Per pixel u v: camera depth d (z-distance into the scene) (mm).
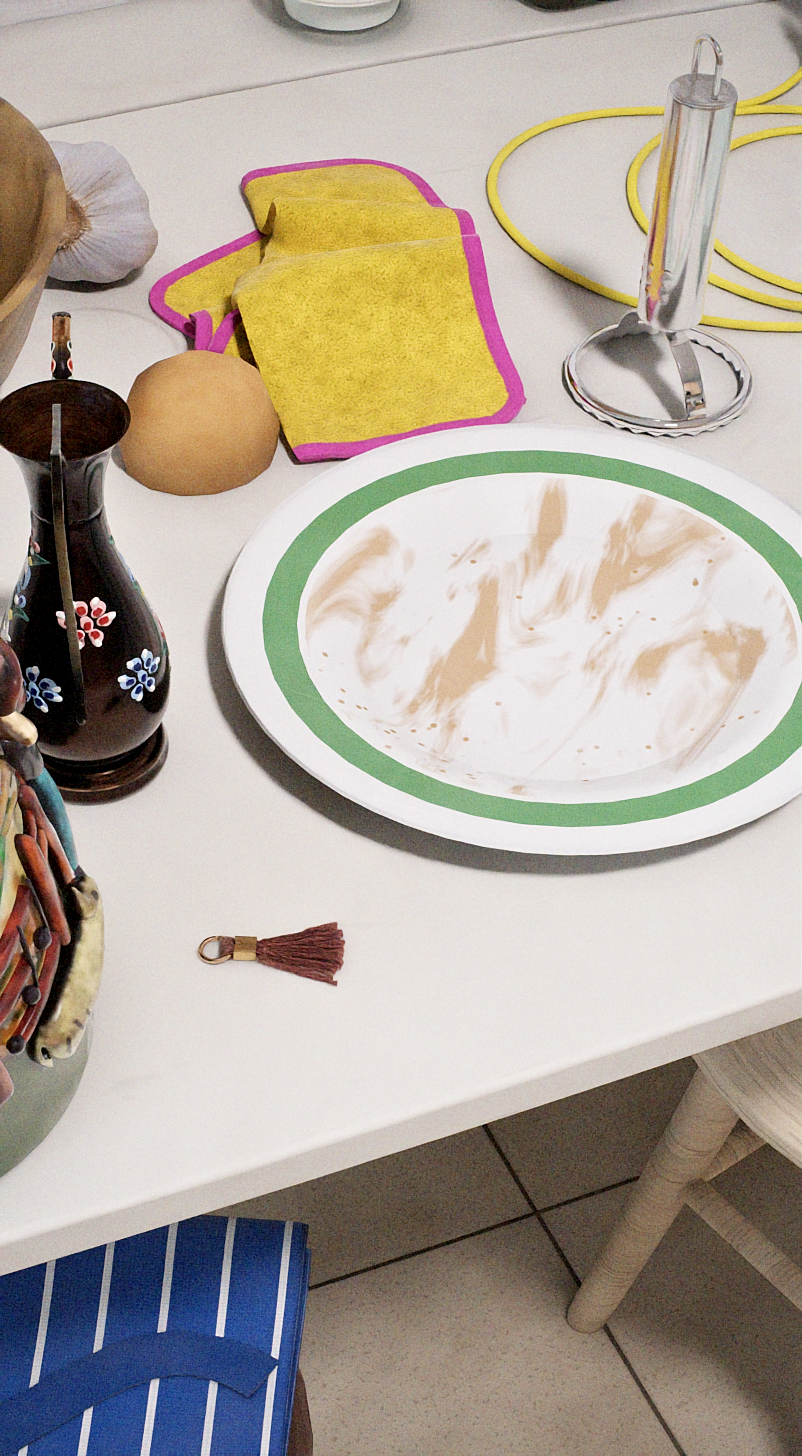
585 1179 1455
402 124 952
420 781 681
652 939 666
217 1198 617
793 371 846
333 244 865
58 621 640
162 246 887
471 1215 1434
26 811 585
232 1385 863
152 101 960
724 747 699
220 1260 900
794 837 693
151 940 660
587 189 923
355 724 697
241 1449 846
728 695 725
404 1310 1386
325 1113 622
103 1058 632
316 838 688
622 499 772
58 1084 610
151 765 695
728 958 662
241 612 724
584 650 737
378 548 756
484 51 995
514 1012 647
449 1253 1415
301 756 684
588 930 667
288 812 694
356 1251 1414
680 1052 657
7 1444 845
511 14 1019
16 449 610
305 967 654
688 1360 1367
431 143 942
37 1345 876
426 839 689
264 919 666
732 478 775
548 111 963
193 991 648
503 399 814
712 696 725
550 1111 1490
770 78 989
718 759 693
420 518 765
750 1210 1441
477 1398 1346
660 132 955
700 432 820
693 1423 1337
